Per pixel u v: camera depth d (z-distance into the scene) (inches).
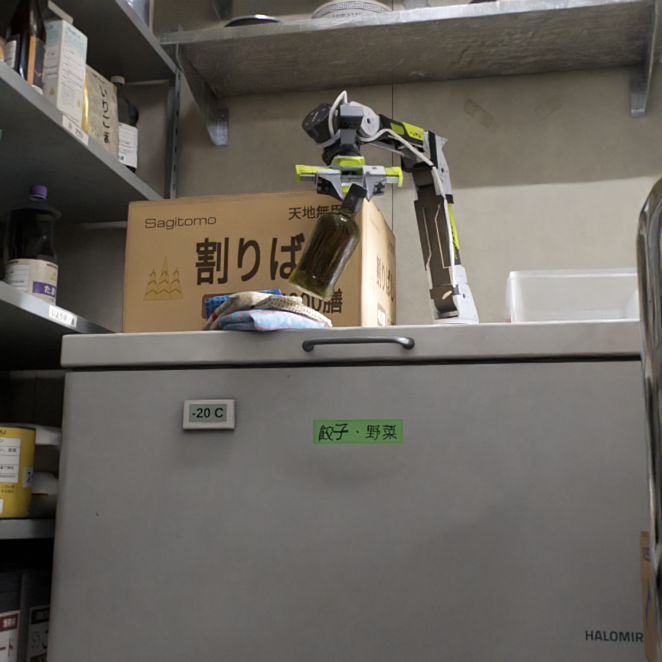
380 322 76.07
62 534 66.21
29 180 85.82
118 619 64.25
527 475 60.59
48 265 81.25
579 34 85.26
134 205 76.45
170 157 97.76
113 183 86.30
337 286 71.08
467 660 59.25
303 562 62.44
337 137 68.86
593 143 90.39
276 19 99.69
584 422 60.49
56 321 72.36
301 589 62.14
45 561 84.70
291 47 88.32
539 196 90.49
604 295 87.53
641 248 32.39
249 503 63.91
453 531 60.88
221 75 94.10
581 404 60.74
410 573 60.93
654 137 89.32
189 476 65.11
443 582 60.42
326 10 89.69
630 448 59.64
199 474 64.99
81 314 97.90
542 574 59.30
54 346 82.61
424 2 96.64
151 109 100.70
